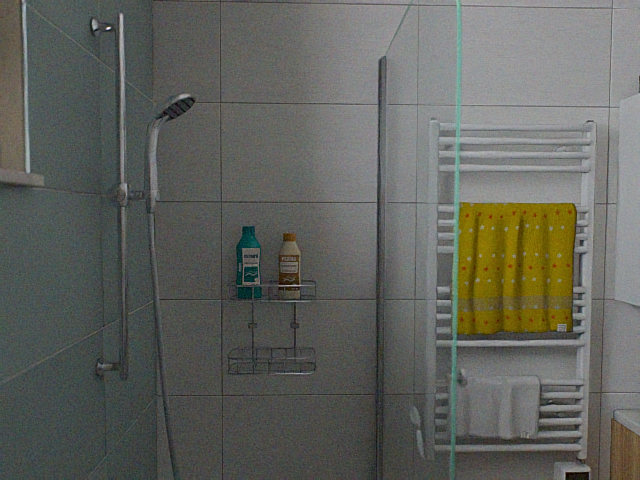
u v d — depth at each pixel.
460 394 1.451
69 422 0.957
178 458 1.532
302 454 1.544
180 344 1.517
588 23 1.513
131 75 1.292
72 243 0.967
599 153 1.532
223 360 1.523
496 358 1.549
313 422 1.540
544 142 1.440
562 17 1.509
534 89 1.516
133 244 1.311
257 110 1.493
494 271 1.431
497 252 1.433
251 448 1.538
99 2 1.090
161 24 1.472
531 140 1.437
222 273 1.511
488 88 1.511
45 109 0.865
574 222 1.443
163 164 1.491
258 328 1.522
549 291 1.452
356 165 1.509
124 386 1.248
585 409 1.488
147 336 1.429
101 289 1.106
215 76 1.484
